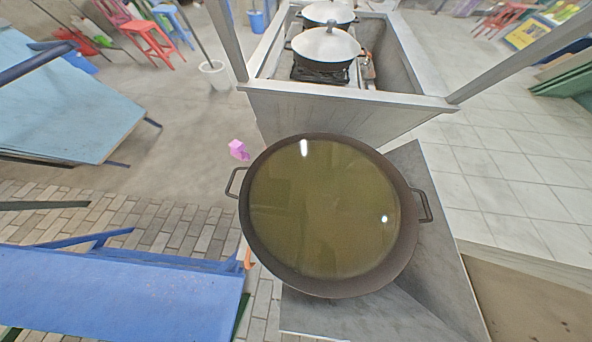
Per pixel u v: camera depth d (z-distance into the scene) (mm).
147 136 1263
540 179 1169
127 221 928
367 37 795
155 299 453
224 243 886
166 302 450
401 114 414
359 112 429
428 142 1324
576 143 1373
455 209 1028
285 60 543
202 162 1153
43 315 428
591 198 1101
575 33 204
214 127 1336
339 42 390
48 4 1669
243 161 1169
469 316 222
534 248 921
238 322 592
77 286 462
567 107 1637
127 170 1100
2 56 545
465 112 1544
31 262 489
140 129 1299
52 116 676
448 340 216
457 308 238
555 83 1600
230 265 580
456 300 241
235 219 954
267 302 758
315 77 456
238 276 491
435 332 228
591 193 1121
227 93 1580
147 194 1015
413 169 371
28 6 1556
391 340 204
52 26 1718
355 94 367
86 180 1052
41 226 900
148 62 1832
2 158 737
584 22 193
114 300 449
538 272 202
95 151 842
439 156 1251
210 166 1138
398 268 254
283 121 535
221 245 879
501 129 1435
